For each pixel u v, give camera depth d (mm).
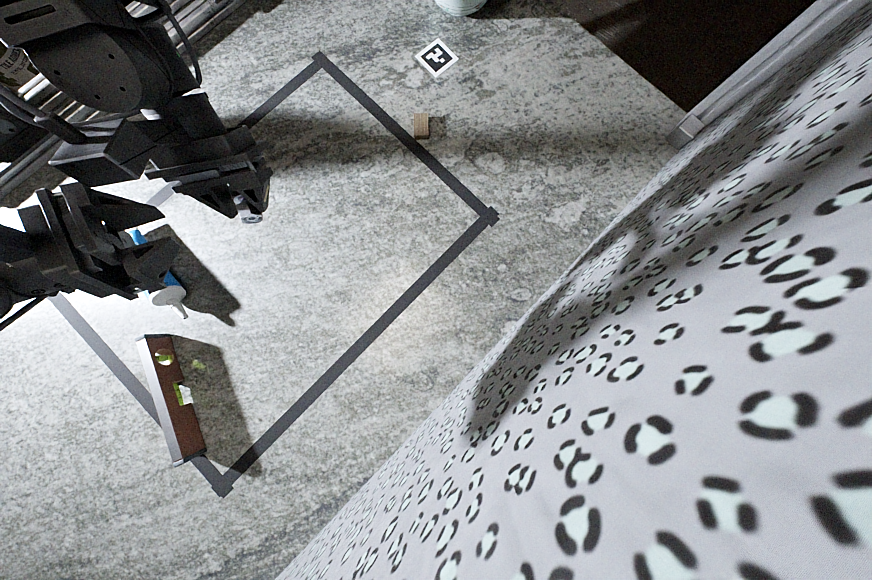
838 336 86
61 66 185
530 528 123
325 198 530
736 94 456
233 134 280
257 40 566
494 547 132
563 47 572
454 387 493
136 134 207
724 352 114
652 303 187
